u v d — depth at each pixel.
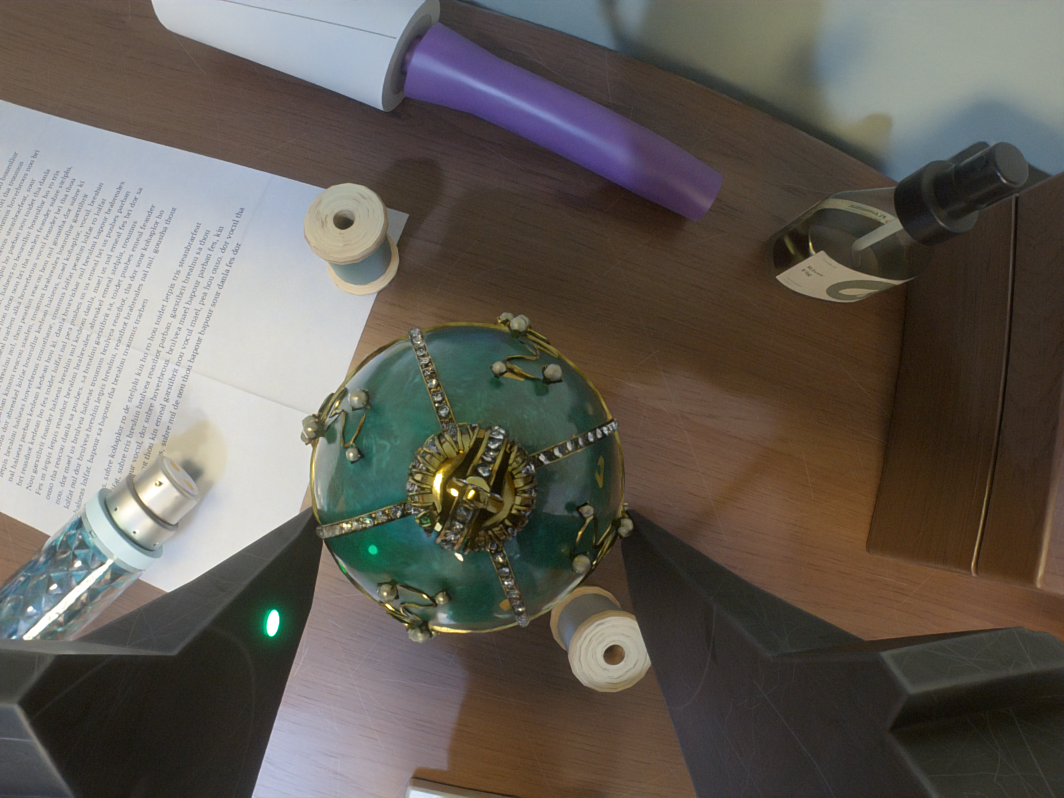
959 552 0.169
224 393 0.201
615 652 0.174
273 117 0.212
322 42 0.175
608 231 0.222
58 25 0.206
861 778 0.050
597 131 0.195
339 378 0.206
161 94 0.208
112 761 0.051
